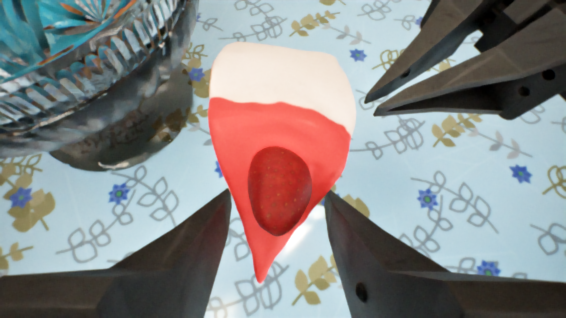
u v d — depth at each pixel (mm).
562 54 110
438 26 133
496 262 292
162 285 67
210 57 393
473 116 360
